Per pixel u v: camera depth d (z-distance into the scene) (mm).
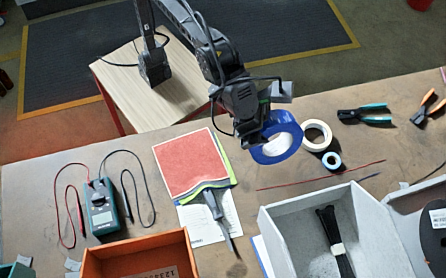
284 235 588
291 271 445
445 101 1310
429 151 1227
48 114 2347
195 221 1104
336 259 556
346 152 1223
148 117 1396
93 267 515
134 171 1182
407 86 1363
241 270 1036
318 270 558
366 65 2574
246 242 1076
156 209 1122
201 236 1082
